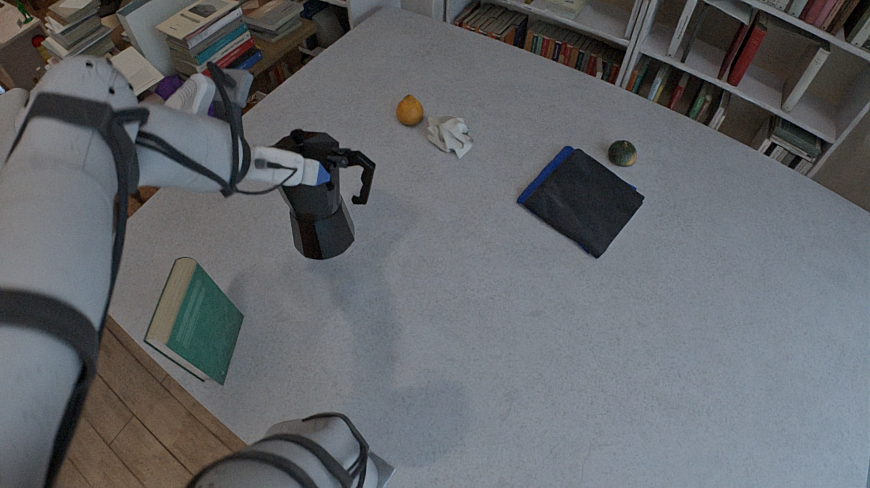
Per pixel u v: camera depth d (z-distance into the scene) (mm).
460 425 790
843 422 753
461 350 865
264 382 831
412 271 957
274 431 475
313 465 307
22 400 143
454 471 748
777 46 1263
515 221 1022
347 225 729
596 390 818
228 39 1253
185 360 729
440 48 1374
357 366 849
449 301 920
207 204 1059
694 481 721
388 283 942
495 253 978
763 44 1289
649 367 838
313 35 1750
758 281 932
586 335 877
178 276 704
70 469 1380
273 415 798
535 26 1708
